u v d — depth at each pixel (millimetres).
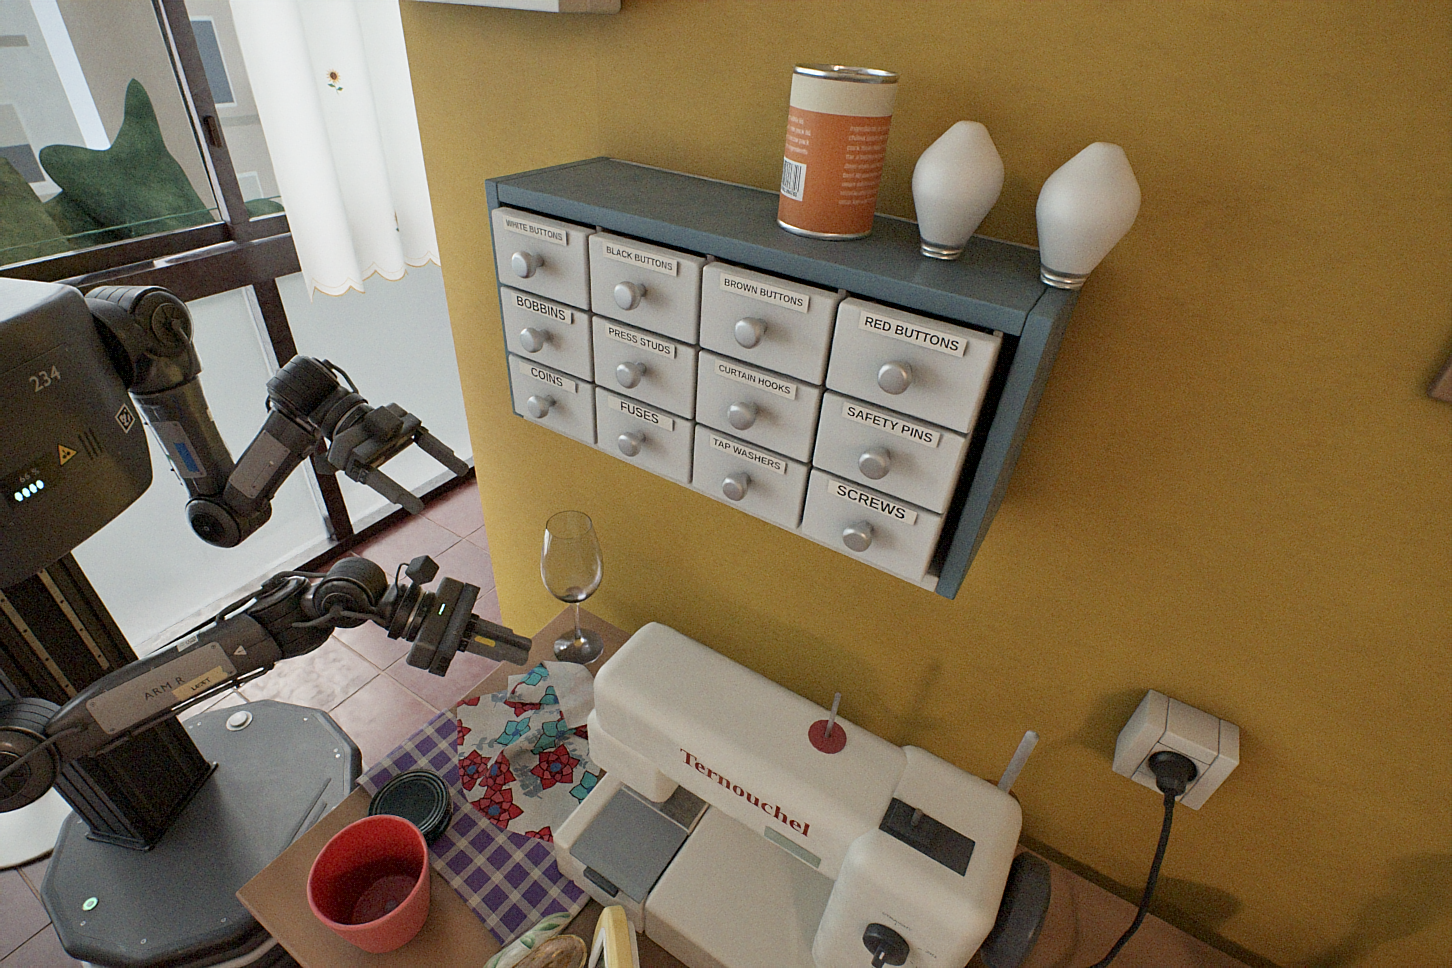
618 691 596
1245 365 503
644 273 530
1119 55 456
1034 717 763
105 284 1439
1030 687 746
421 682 1837
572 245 555
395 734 1706
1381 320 448
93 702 694
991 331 449
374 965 658
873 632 830
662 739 581
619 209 543
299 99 1519
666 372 567
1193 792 643
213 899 1138
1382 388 465
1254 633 591
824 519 552
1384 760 581
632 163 688
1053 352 512
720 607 961
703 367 544
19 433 730
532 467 1039
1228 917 751
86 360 802
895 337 445
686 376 557
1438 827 582
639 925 686
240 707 1442
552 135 732
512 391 716
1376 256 435
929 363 444
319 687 1800
